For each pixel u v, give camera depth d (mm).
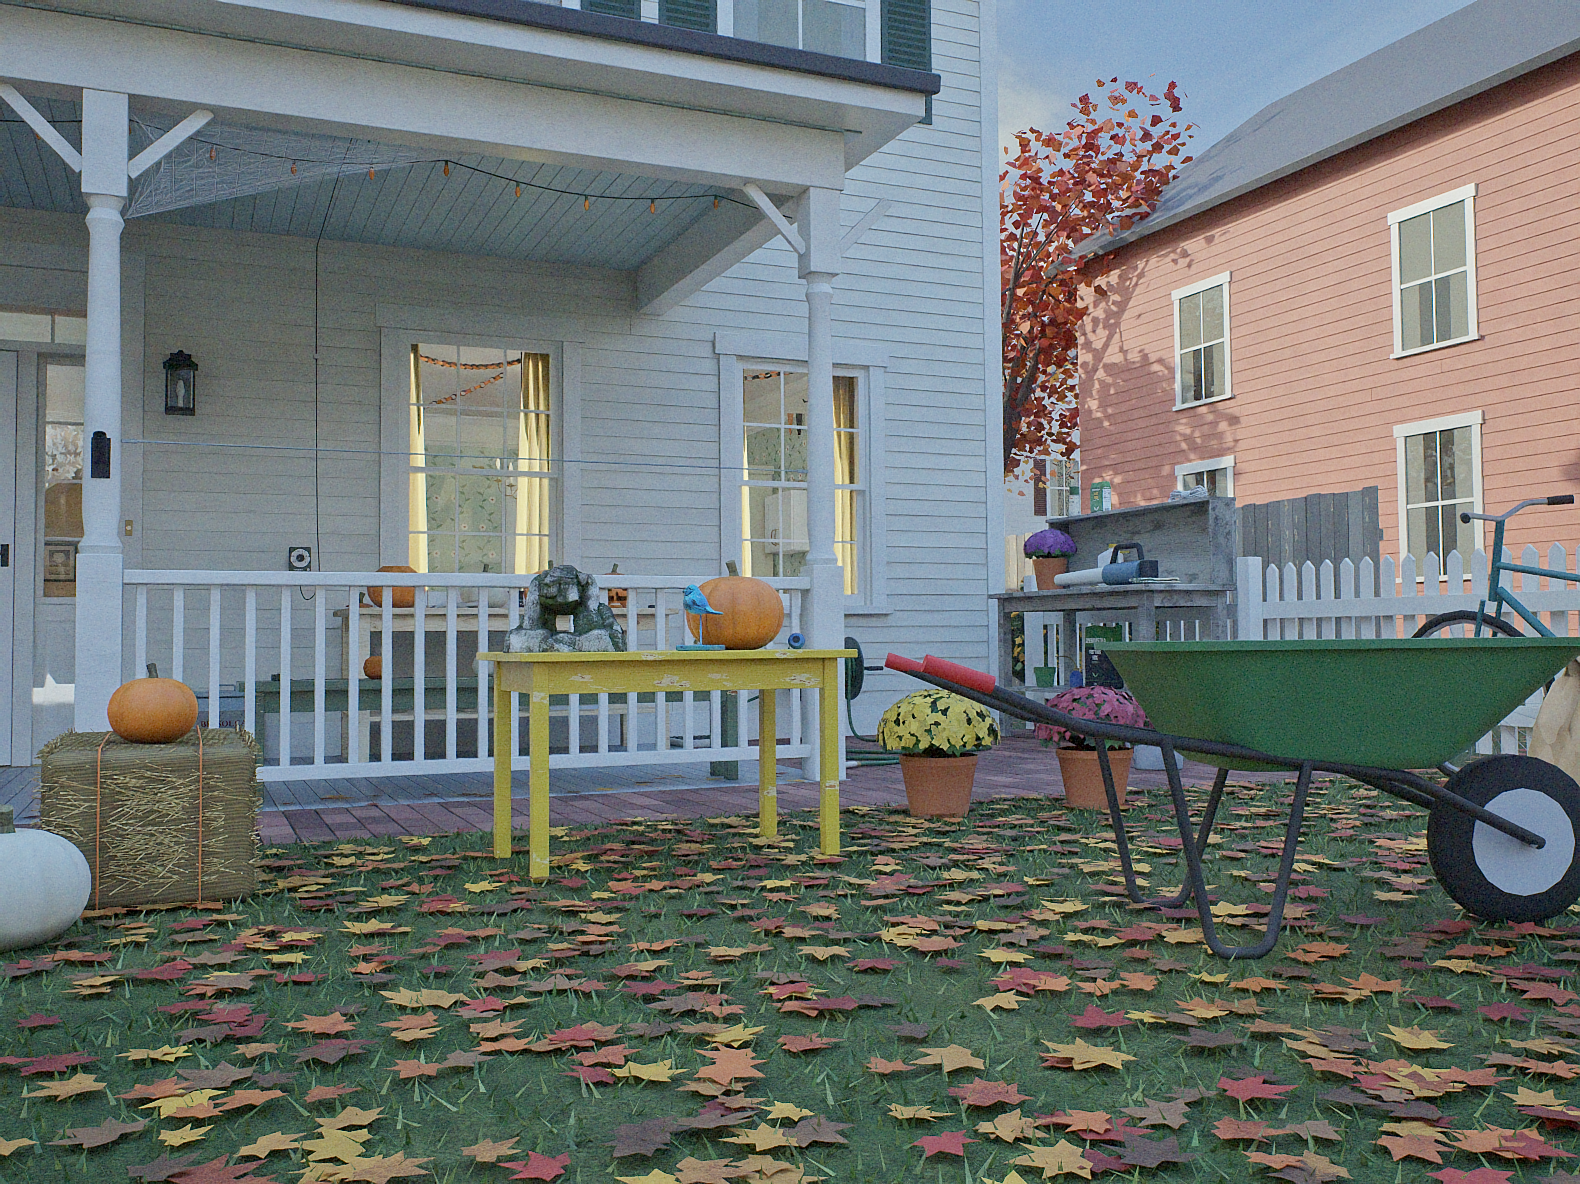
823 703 3718
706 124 5715
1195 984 2301
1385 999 2229
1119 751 4726
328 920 2928
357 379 7507
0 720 6779
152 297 7121
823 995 2285
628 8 8190
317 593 5088
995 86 9218
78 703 4712
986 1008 2173
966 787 4546
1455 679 2540
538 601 3513
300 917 2980
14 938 2625
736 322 8410
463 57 5202
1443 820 2768
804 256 5950
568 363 7963
